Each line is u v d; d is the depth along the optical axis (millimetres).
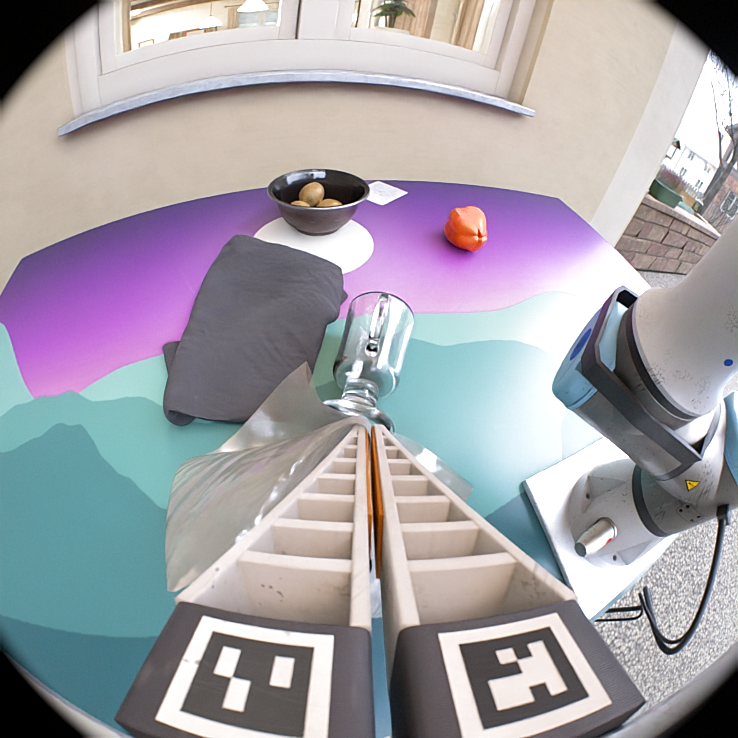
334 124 608
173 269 439
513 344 440
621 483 251
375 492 87
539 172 855
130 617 187
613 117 681
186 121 477
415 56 543
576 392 199
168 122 459
